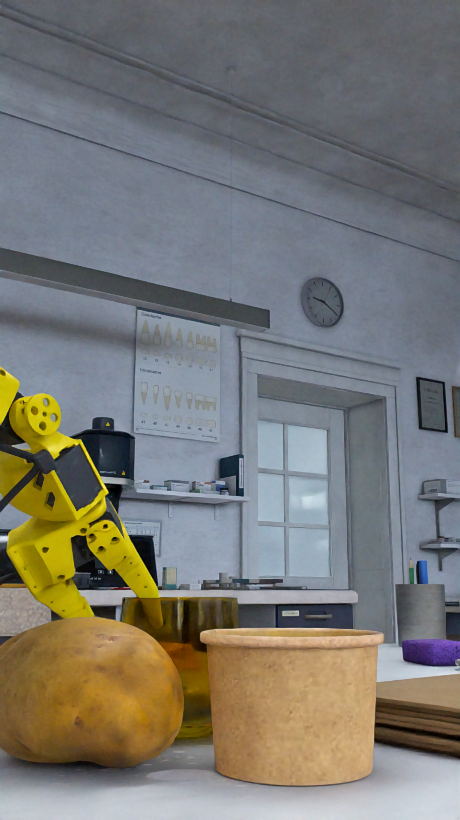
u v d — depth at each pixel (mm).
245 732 390
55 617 3408
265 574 4685
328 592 3175
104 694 394
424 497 4902
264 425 4876
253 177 4634
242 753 390
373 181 4845
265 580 3111
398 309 5166
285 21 3483
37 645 421
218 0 3360
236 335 4391
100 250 4027
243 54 3698
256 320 3566
